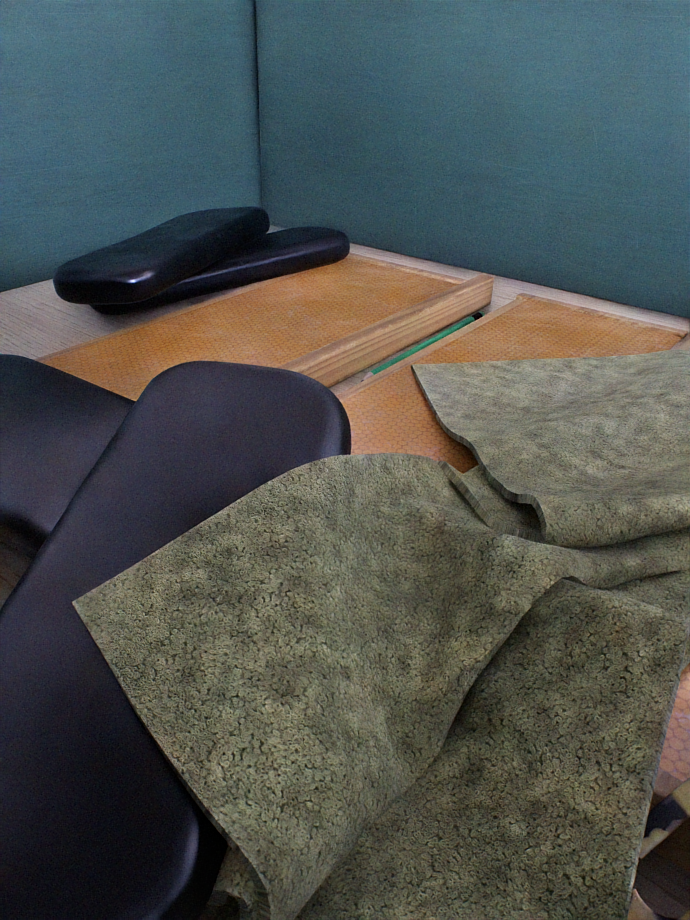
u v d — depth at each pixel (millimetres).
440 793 256
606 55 648
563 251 740
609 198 694
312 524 274
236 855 201
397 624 283
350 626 264
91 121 749
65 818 202
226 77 863
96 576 261
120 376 507
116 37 742
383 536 310
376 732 251
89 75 733
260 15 852
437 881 234
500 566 285
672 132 640
